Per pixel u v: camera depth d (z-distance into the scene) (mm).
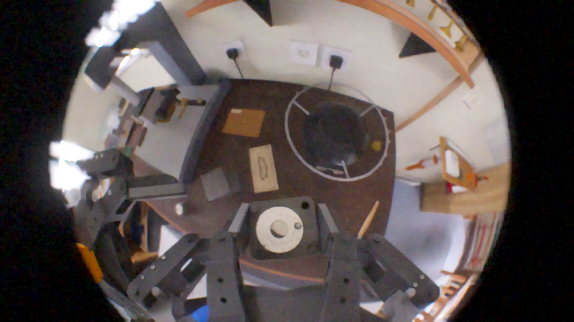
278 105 459
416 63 199
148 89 232
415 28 66
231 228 73
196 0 135
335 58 298
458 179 315
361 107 444
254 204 101
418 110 333
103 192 438
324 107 356
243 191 397
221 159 425
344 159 332
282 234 344
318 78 428
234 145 433
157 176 56
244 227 83
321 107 357
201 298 52
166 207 394
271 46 333
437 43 57
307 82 464
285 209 98
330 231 72
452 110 227
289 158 413
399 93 338
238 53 365
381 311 591
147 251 973
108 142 405
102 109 445
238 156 424
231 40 316
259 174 383
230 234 66
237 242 70
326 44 285
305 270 330
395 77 290
